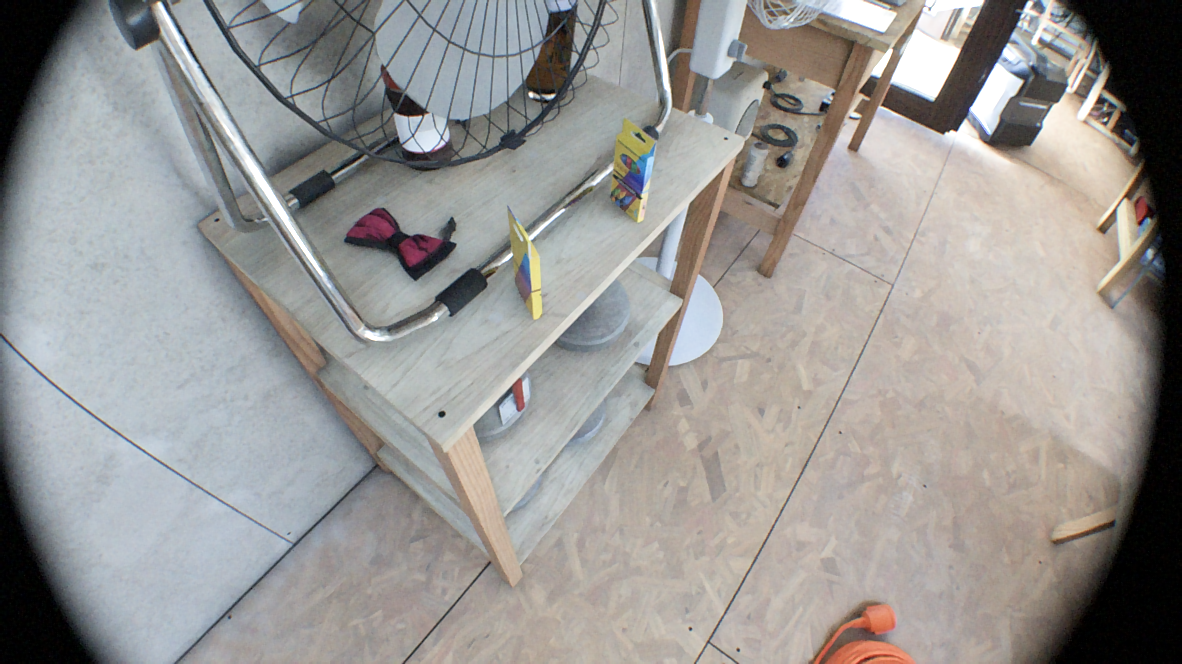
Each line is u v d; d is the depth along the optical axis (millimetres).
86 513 628
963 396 1374
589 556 1119
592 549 1129
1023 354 1465
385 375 470
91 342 544
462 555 1114
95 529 651
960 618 1028
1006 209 1886
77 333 524
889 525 1161
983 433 1305
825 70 1125
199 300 645
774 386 1387
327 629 1009
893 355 1455
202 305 652
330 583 1065
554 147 684
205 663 946
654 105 752
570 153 677
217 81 527
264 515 972
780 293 1586
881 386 1392
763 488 1218
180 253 592
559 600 1064
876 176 1965
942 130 2139
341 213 599
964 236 1776
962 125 2248
